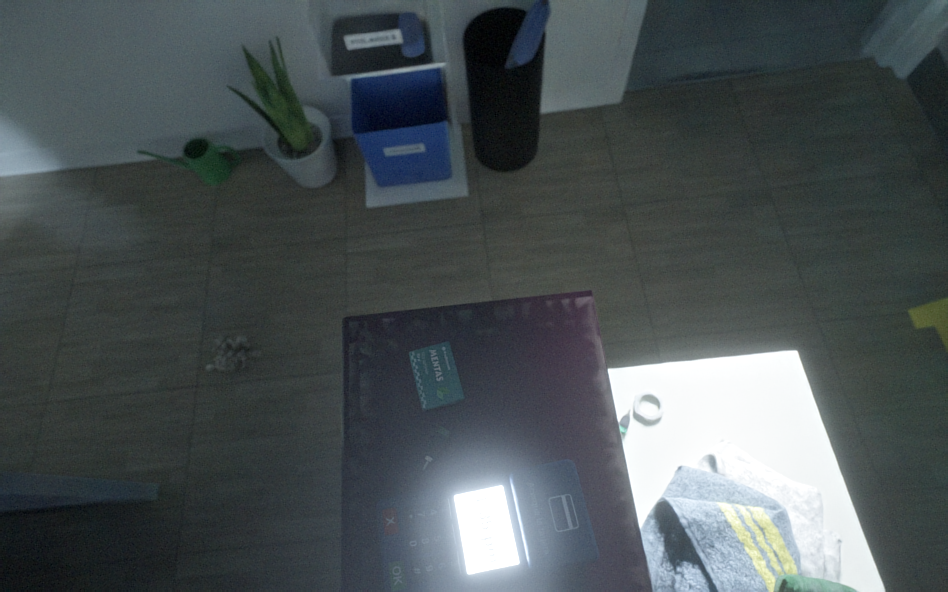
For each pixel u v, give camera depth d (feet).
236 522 5.000
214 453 5.263
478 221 6.022
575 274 5.678
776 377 2.697
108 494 4.514
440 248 5.930
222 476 5.171
